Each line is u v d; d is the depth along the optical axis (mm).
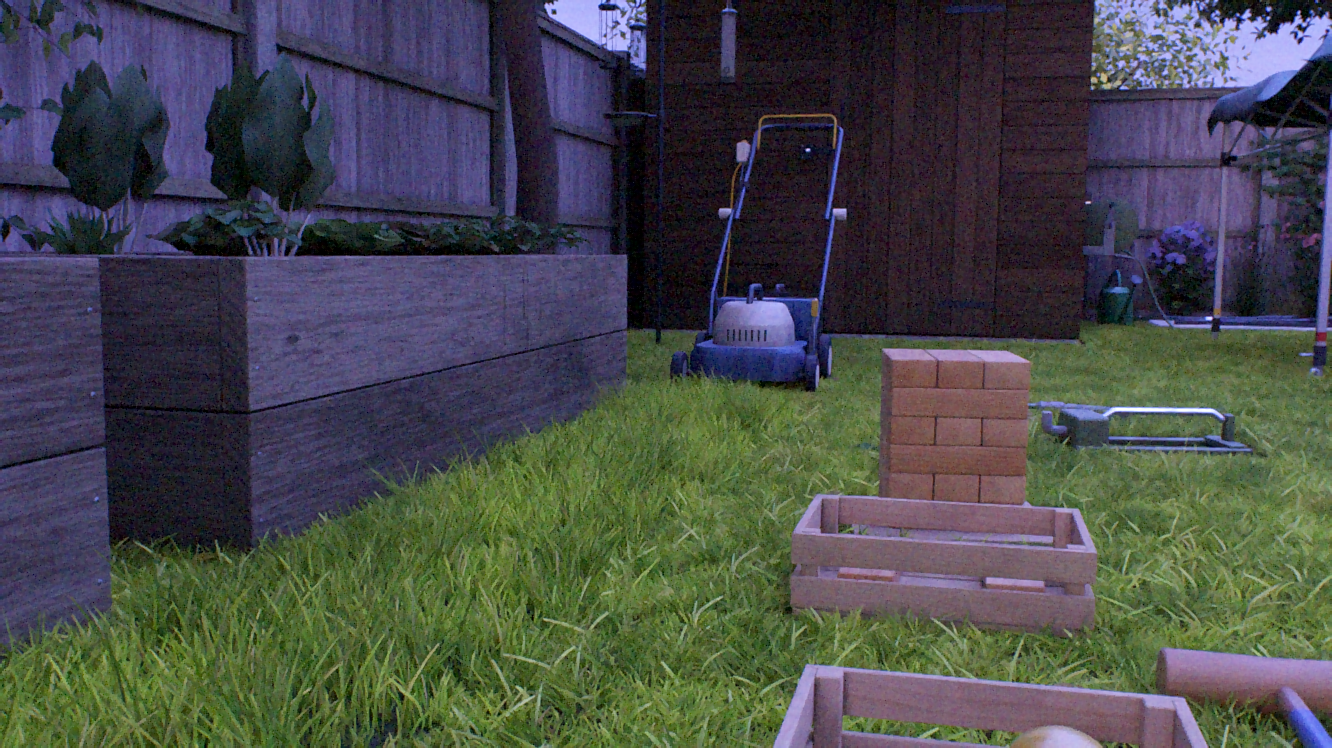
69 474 1407
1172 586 1646
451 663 1295
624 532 1691
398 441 2222
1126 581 1692
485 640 1376
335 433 1999
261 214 1932
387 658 1186
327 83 4074
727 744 1096
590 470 2190
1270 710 1212
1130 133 8520
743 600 1550
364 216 4347
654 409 3036
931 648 1369
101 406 1455
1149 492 2278
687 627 1426
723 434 2889
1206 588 1696
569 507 1966
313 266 1913
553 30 6118
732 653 1358
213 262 1746
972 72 6658
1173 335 6671
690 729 1159
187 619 1328
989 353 2085
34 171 2771
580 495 1944
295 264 1862
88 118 2322
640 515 2117
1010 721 1017
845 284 6946
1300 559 1771
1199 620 1547
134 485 1814
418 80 4660
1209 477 2415
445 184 5003
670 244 7153
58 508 1392
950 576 1731
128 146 2356
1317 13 9284
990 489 1964
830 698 1029
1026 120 6621
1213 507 2103
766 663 1300
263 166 2277
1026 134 6628
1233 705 1194
